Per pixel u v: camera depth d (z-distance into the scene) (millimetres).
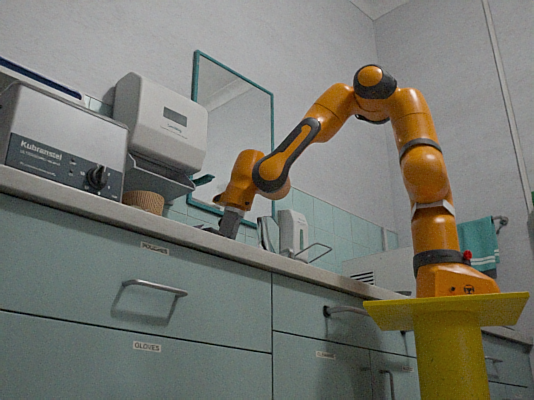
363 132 3085
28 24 1761
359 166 2946
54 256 967
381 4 3559
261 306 1289
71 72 1824
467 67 2991
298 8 2985
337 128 1621
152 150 1756
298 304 1382
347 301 1529
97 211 1029
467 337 1225
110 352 988
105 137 1166
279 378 1261
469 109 2907
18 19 1740
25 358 881
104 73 1920
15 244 925
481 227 2591
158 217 1125
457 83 3008
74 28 1886
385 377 1551
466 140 2867
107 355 983
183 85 2180
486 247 2544
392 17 3502
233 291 1241
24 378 871
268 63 2633
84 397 930
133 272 1072
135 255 1086
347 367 1445
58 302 948
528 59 2743
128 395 988
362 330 1539
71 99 1495
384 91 1526
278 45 2740
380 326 1451
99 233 1044
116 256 1055
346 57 3205
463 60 3022
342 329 1477
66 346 935
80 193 1015
